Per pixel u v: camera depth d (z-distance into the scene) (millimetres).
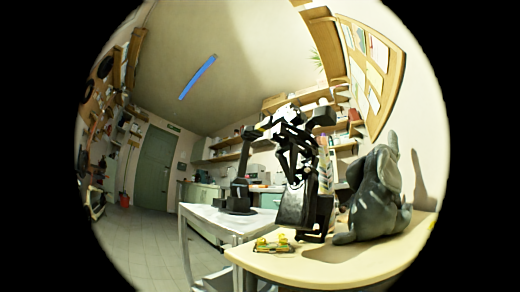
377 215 113
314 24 381
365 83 408
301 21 668
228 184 2112
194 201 1592
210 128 2925
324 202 202
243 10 582
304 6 476
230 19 675
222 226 290
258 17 676
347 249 121
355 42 268
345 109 1241
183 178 2651
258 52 1121
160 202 1940
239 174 602
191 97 1815
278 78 1502
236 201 522
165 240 830
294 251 164
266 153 1840
